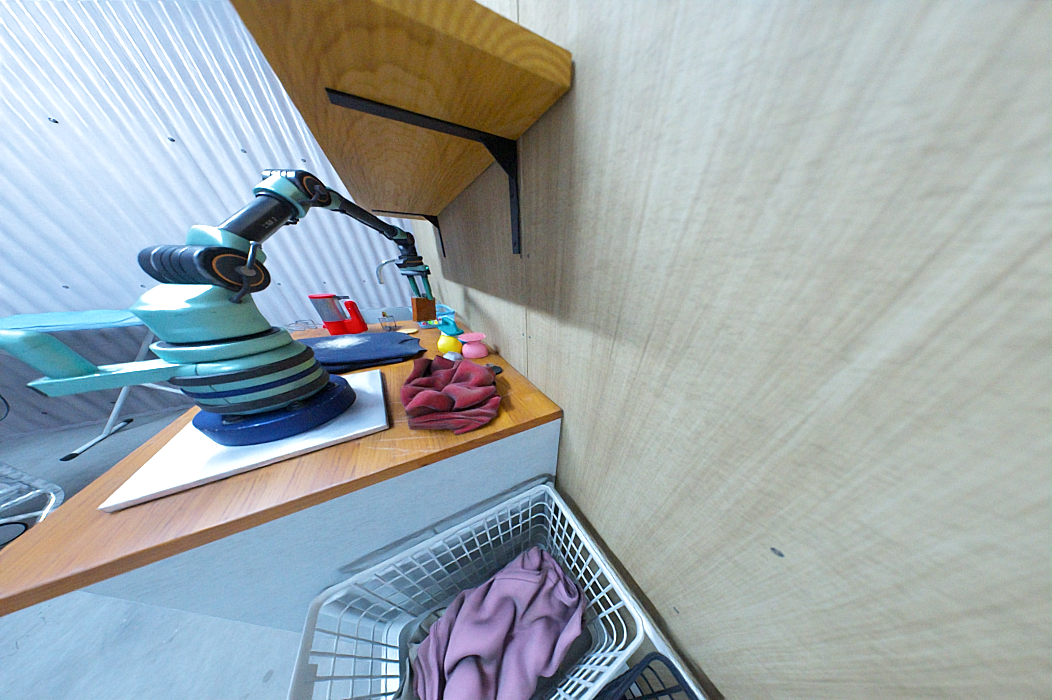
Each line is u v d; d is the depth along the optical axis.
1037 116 0.077
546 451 0.502
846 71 0.103
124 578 0.226
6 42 0.843
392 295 1.840
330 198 0.427
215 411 0.308
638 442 0.291
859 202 0.110
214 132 1.118
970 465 0.106
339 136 0.314
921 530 0.123
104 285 1.191
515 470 0.480
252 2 0.151
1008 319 0.090
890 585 0.139
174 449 0.319
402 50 0.184
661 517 0.296
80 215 1.066
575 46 0.208
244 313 0.299
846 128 0.107
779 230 0.135
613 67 0.186
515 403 0.458
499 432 0.387
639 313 0.233
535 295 0.406
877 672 0.157
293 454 0.322
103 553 0.217
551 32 0.224
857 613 0.156
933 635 0.130
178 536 0.231
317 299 0.742
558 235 0.305
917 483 0.120
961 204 0.091
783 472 0.169
